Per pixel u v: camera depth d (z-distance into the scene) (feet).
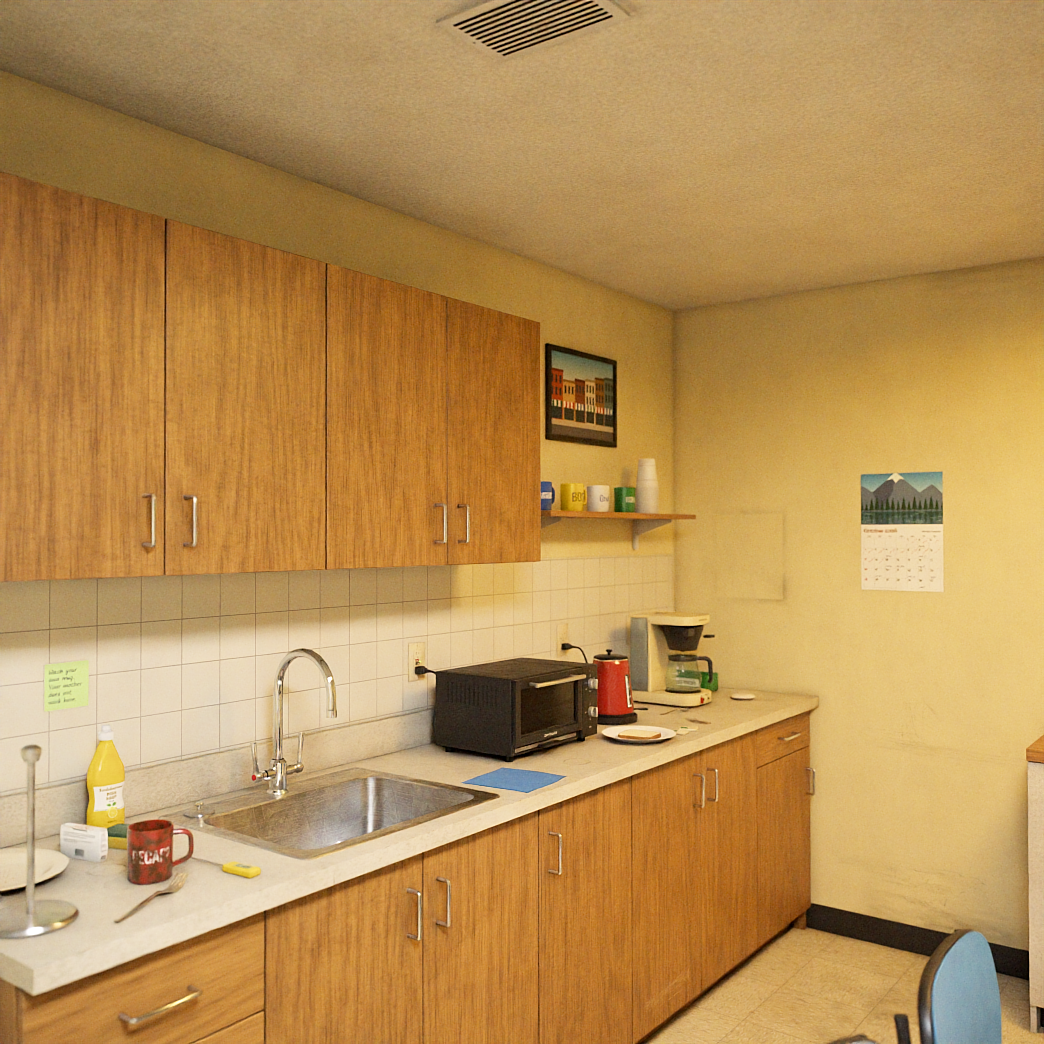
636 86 7.161
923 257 11.614
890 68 6.891
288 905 6.276
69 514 6.137
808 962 12.060
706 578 14.053
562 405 12.117
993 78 7.045
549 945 8.464
